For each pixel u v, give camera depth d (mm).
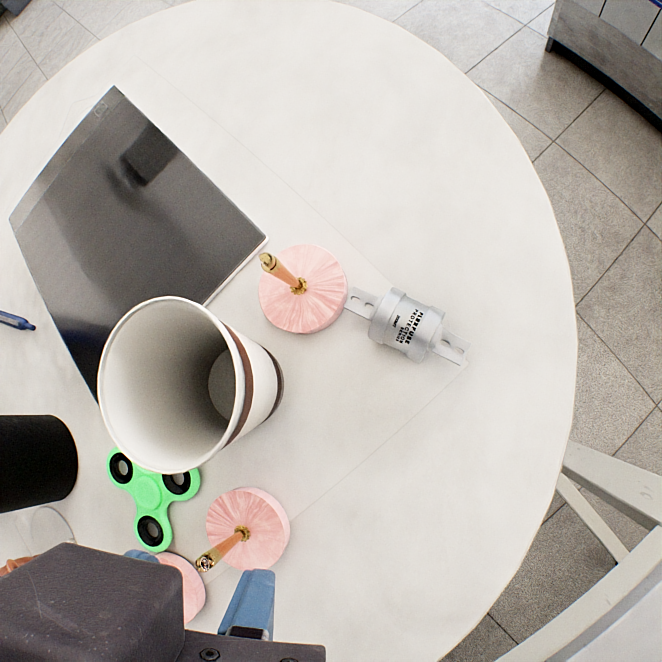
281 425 218
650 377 766
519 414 187
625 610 161
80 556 66
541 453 181
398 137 220
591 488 334
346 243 221
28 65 1606
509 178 201
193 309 152
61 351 269
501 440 187
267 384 182
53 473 228
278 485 214
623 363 789
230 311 234
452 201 208
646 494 230
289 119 241
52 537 255
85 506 248
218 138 253
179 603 67
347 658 191
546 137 892
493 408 191
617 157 836
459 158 210
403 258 211
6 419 215
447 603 182
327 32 244
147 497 222
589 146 859
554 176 878
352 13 241
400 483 198
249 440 221
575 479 384
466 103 212
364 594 194
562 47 868
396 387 205
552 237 192
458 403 195
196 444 177
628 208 818
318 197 228
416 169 215
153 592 59
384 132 223
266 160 241
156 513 222
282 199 234
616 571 197
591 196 848
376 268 215
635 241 807
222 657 67
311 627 199
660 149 802
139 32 300
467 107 212
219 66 264
